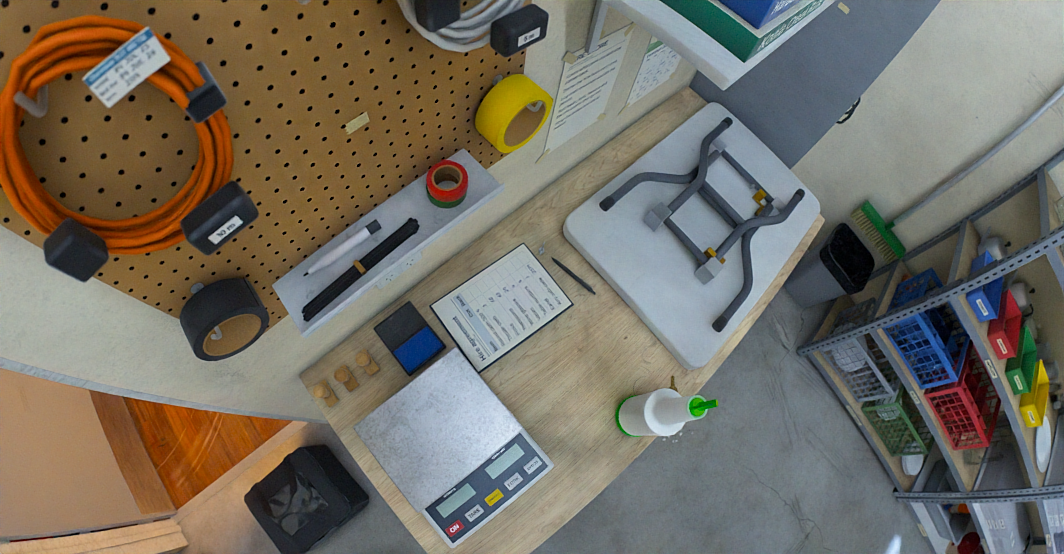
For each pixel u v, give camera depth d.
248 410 0.919
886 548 1.388
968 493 0.973
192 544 1.572
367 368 0.951
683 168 1.088
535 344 0.978
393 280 0.930
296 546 1.329
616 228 1.028
